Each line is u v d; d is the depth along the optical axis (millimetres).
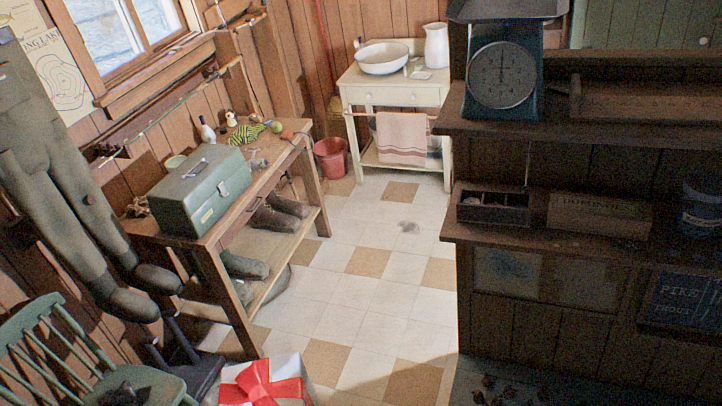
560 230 1003
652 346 1332
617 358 1413
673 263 887
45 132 1471
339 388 2110
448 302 2405
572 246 961
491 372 1584
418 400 2009
